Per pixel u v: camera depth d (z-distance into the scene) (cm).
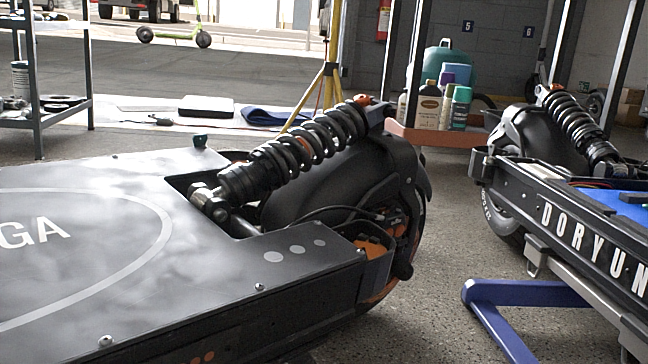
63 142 188.8
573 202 76.4
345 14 408.8
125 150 185.8
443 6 426.5
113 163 69.5
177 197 63.3
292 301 52.7
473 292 91.9
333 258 56.0
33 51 153.6
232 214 72.9
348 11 408.3
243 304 47.4
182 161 74.3
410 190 77.9
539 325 95.0
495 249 127.8
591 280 71.9
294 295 51.7
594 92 345.0
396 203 83.7
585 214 73.4
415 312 95.5
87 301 42.7
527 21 437.2
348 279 58.3
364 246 65.9
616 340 92.4
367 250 64.9
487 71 447.1
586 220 73.1
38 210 54.9
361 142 77.9
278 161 65.6
